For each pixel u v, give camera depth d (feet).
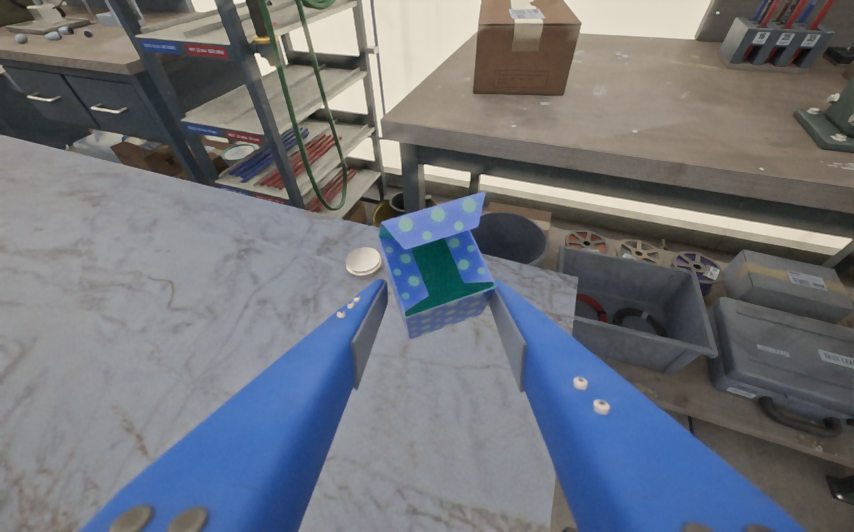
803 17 2.346
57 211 2.571
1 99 6.326
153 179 2.853
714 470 0.166
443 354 1.643
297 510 0.192
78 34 3.892
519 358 0.317
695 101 2.074
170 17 4.440
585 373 0.252
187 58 3.525
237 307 1.881
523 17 2.059
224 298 1.928
